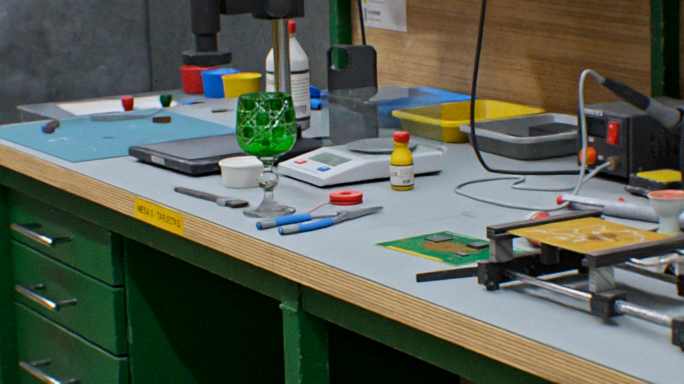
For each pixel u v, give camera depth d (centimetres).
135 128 318.5
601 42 291.1
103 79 437.6
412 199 254.7
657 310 194.8
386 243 228.5
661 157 260.1
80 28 433.1
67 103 387.9
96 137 311.5
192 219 249.8
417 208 248.9
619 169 259.0
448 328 199.0
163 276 290.7
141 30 440.4
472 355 200.3
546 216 207.4
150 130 316.8
